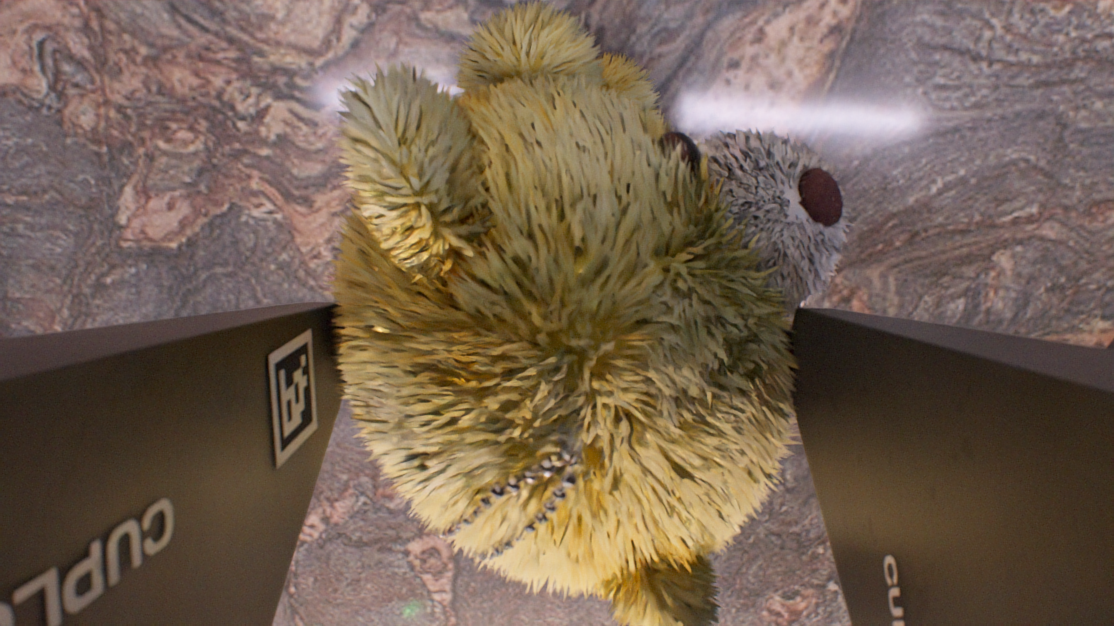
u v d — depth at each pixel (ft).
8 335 0.717
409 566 0.790
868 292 0.674
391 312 0.281
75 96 0.638
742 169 0.330
